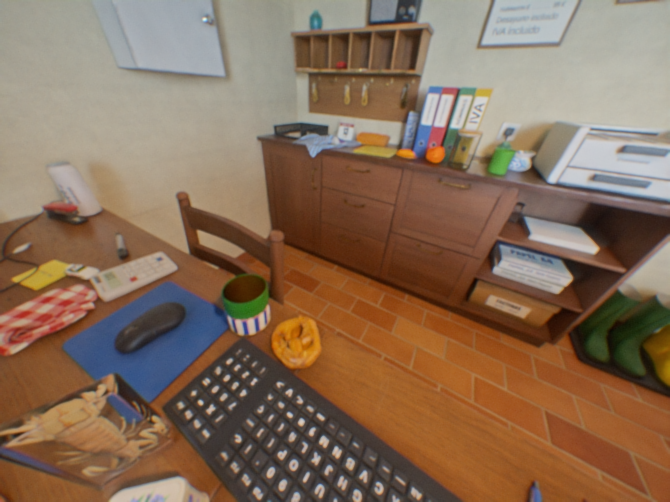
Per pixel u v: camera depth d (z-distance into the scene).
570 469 0.296
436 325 1.362
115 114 0.877
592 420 0.993
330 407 0.329
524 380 1.119
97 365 0.368
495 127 1.215
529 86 1.083
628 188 0.796
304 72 1.472
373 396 0.354
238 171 1.449
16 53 0.661
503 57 1.082
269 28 1.324
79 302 0.462
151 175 1.042
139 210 1.045
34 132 0.730
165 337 0.414
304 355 0.372
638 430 0.972
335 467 0.272
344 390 0.359
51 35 0.702
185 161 1.151
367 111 1.479
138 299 0.483
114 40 0.774
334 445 0.289
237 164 1.426
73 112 0.786
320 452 0.283
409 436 0.315
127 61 0.793
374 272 1.552
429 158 1.069
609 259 0.964
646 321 1.160
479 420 0.335
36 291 0.492
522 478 0.286
